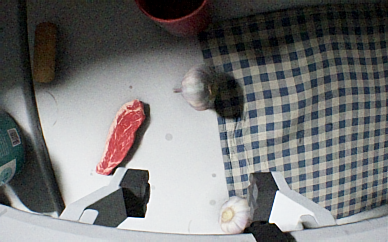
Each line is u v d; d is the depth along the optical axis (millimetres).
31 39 333
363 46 283
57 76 339
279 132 318
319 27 286
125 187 93
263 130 325
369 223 59
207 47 309
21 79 346
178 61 319
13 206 414
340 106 306
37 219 58
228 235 61
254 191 99
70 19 320
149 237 59
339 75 297
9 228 52
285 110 311
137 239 57
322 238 56
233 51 307
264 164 335
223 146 335
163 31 312
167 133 342
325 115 311
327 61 293
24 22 345
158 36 314
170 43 314
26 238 50
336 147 319
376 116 302
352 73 294
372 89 294
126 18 312
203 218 366
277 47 300
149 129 343
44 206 398
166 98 331
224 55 309
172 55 318
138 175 101
